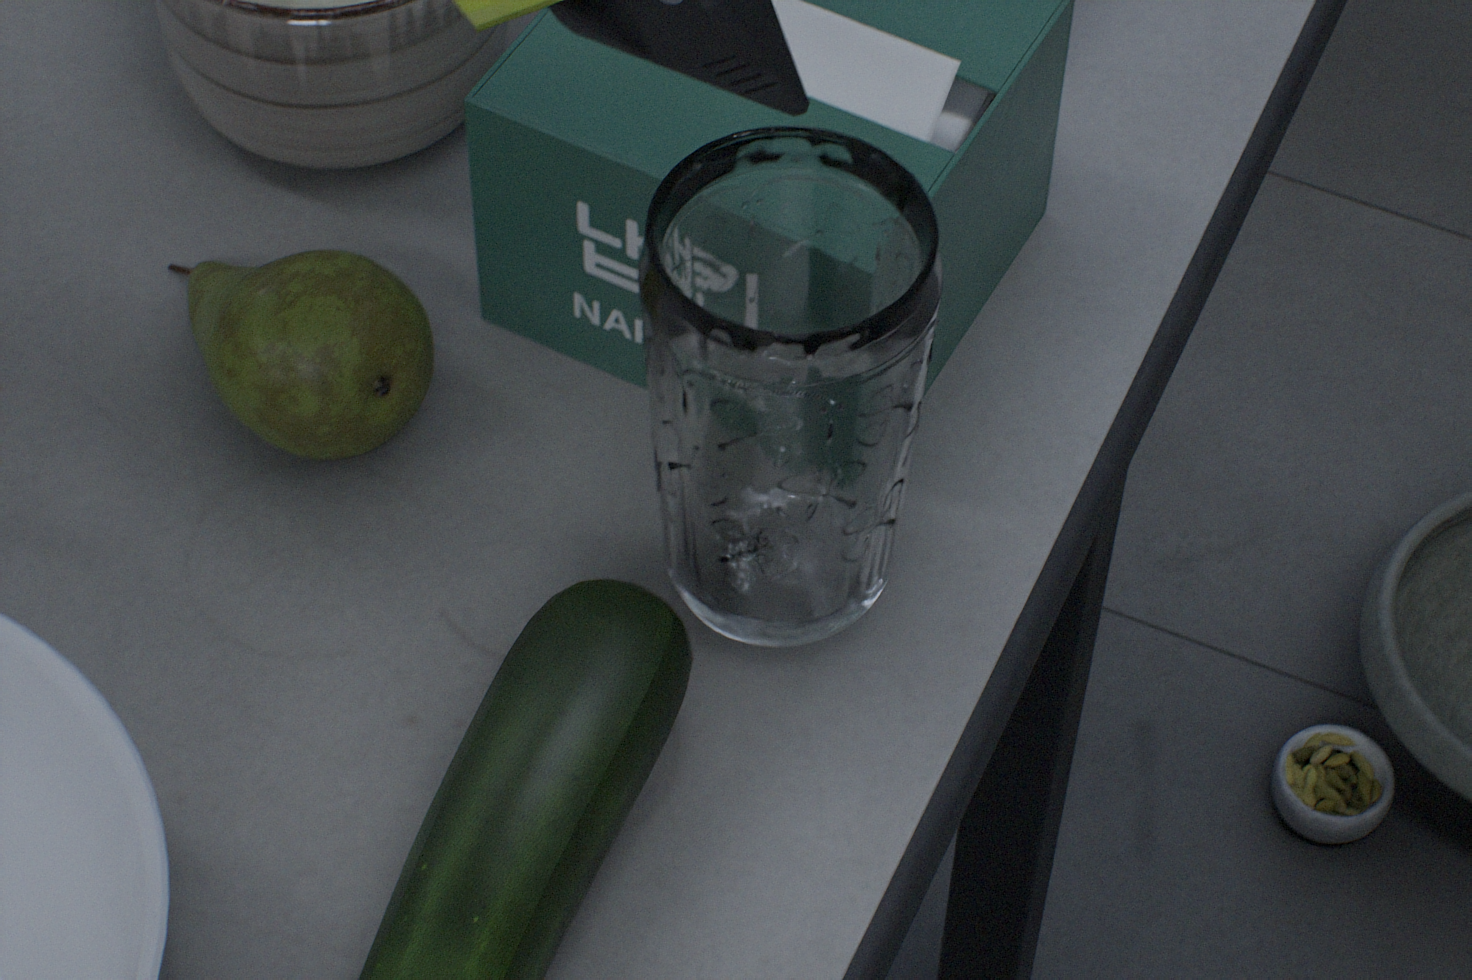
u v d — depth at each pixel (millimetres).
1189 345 1869
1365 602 1636
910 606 783
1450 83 2040
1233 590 1743
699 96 778
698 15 539
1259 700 1692
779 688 764
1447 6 2093
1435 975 1578
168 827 728
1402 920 1600
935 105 771
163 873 629
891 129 773
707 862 729
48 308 839
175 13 832
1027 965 1478
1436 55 2058
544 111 772
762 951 713
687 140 767
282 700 755
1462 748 1556
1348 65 2047
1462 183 1976
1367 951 1586
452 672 763
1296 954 1583
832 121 774
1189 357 1862
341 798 736
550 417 820
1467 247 1937
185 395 820
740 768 747
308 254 785
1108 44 931
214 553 784
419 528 793
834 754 751
